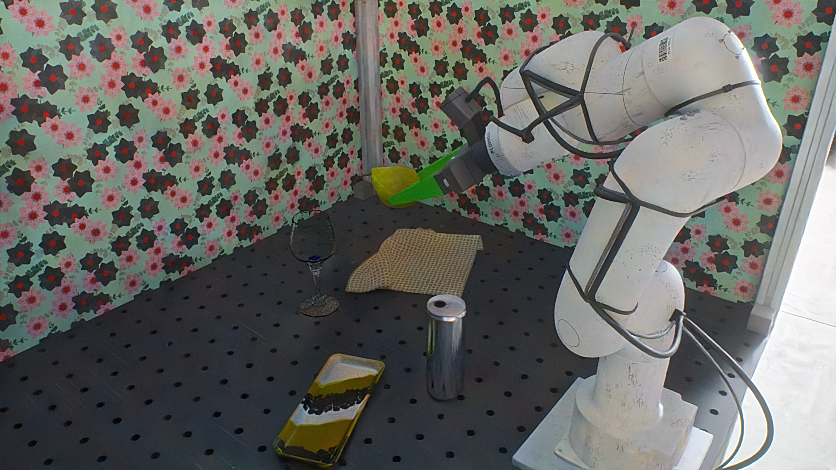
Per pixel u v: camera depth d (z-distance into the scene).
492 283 1.201
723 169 0.492
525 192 1.339
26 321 1.009
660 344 0.681
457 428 0.857
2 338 0.985
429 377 0.897
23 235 0.968
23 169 0.940
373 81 1.466
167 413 0.886
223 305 1.140
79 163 1.008
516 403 0.900
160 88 1.085
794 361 2.158
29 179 0.952
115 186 1.070
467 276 1.221
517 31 1.209
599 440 0.737
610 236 0.536
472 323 1.082
